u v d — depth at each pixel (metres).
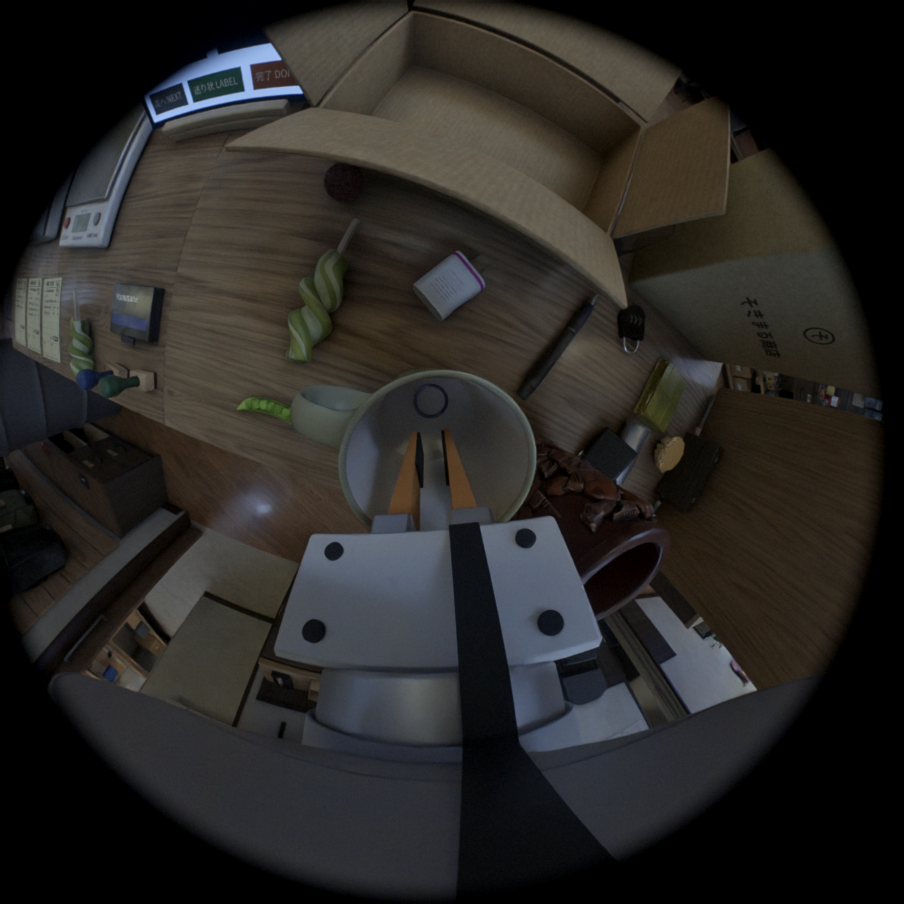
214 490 1.151
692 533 0.222
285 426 0.212
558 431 0.237
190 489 1.135
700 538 0.207
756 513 0.139
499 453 0.152
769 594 0.092
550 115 0.094
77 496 0.588
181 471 1.083
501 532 0.065
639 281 0.162
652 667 1.155
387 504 0.143
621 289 0.092
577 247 0.086
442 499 0.169
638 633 1.519
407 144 0.069
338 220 0.146
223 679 1.005
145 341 0.154
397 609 0.050
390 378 0.205
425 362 0.202
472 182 0.073
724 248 0.071
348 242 0.149
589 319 0.193
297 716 0.583
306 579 0.058
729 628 0.118
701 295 0.120
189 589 1.541
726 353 0.164
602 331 0.198
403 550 0.064
